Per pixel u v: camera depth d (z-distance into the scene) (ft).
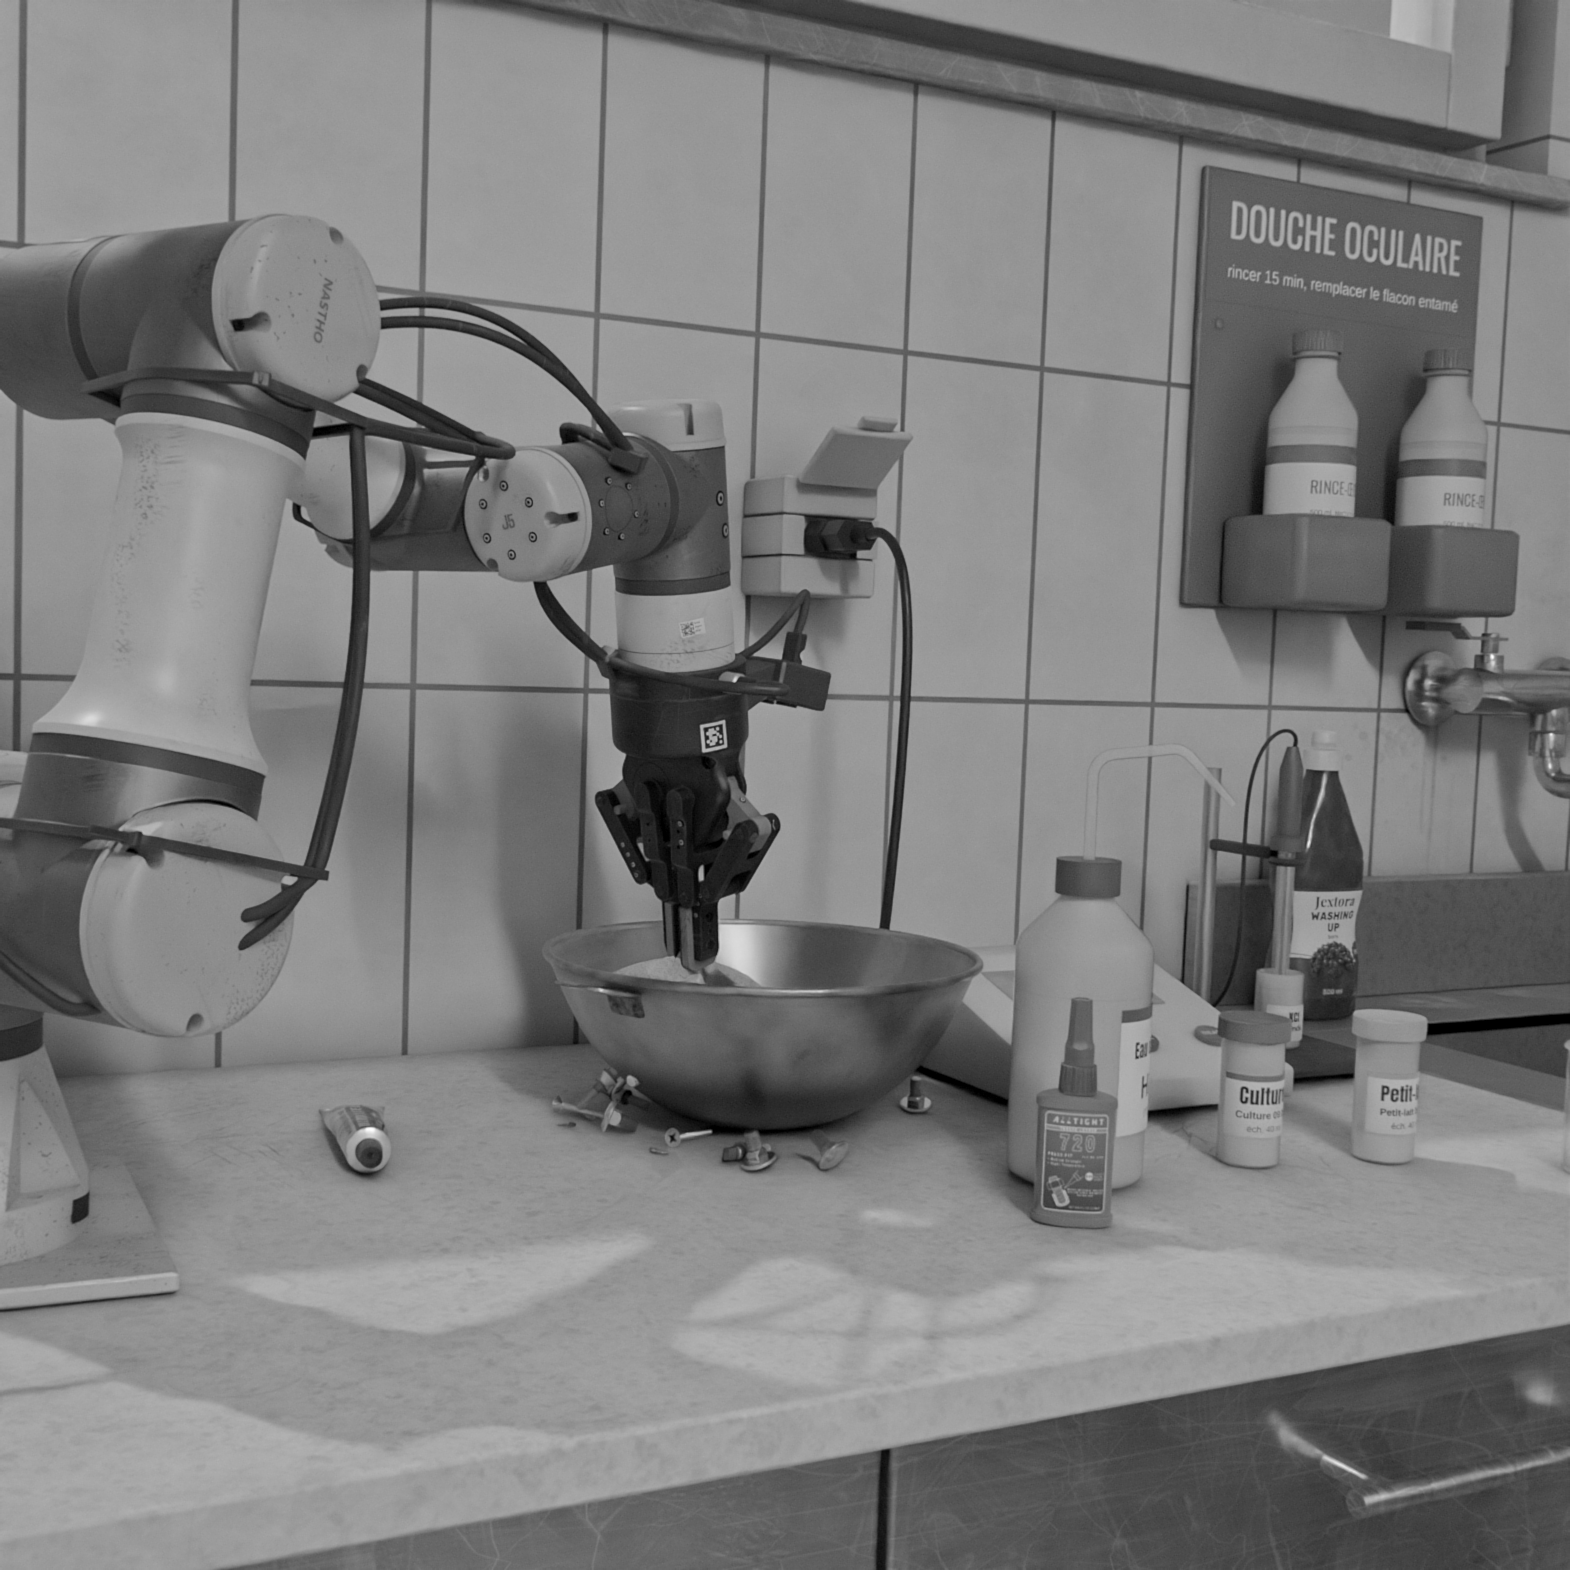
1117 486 4.950
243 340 2.453
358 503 2.565
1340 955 4.991
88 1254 2.679
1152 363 4.970
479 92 4.109
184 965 2.384
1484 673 5.248
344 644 4.070
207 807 2.415
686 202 4.345
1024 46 4.856
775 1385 2.379
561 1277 2.754
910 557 4.686
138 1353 2.408
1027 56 4.935
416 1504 2.117
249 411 2.494
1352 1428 2.862
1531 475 5.623
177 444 2.477
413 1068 4.054
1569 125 5.582
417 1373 2.376
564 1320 2.580
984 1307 2.693
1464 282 5.406
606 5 4.154
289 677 4.022
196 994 2.403
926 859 4.775
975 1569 2.565
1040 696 4.893
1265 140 4.999
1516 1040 5.183
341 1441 2.167
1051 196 4.789
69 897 2.347
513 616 4.236
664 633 3.358
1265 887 5.176
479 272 4.140
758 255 4.437
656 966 3.568
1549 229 5.578
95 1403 2.248
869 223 4.562
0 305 2.684
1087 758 4.975
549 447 3.107
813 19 4.707
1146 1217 3.160
